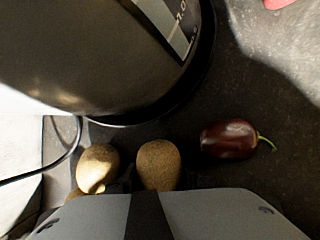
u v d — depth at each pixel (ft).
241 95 0.503
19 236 0.743
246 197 0.231
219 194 0.253
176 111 0.557
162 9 0.206
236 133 0.416
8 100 0.166
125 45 0.198
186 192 0.274
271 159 0.490
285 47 0.455
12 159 0.601
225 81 0.512
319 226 0.474
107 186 0.377
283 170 0.480
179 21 0.261
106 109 0.338
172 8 0.225
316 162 0.458
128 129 0.606
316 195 0.466
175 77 0.391
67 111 0.281
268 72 0.476
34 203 0.735
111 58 0.198
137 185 0.483
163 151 0.446
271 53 0.468
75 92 0.216
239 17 0.483
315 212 0.472
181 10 0.251
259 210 0.187
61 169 0.706
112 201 0.248
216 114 0.525
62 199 0.726
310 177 0.464
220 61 0.511
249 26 0.478
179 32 0.279
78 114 0.336
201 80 0.488
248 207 0.198
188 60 0.395
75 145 0.652
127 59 0.220
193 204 0.222
